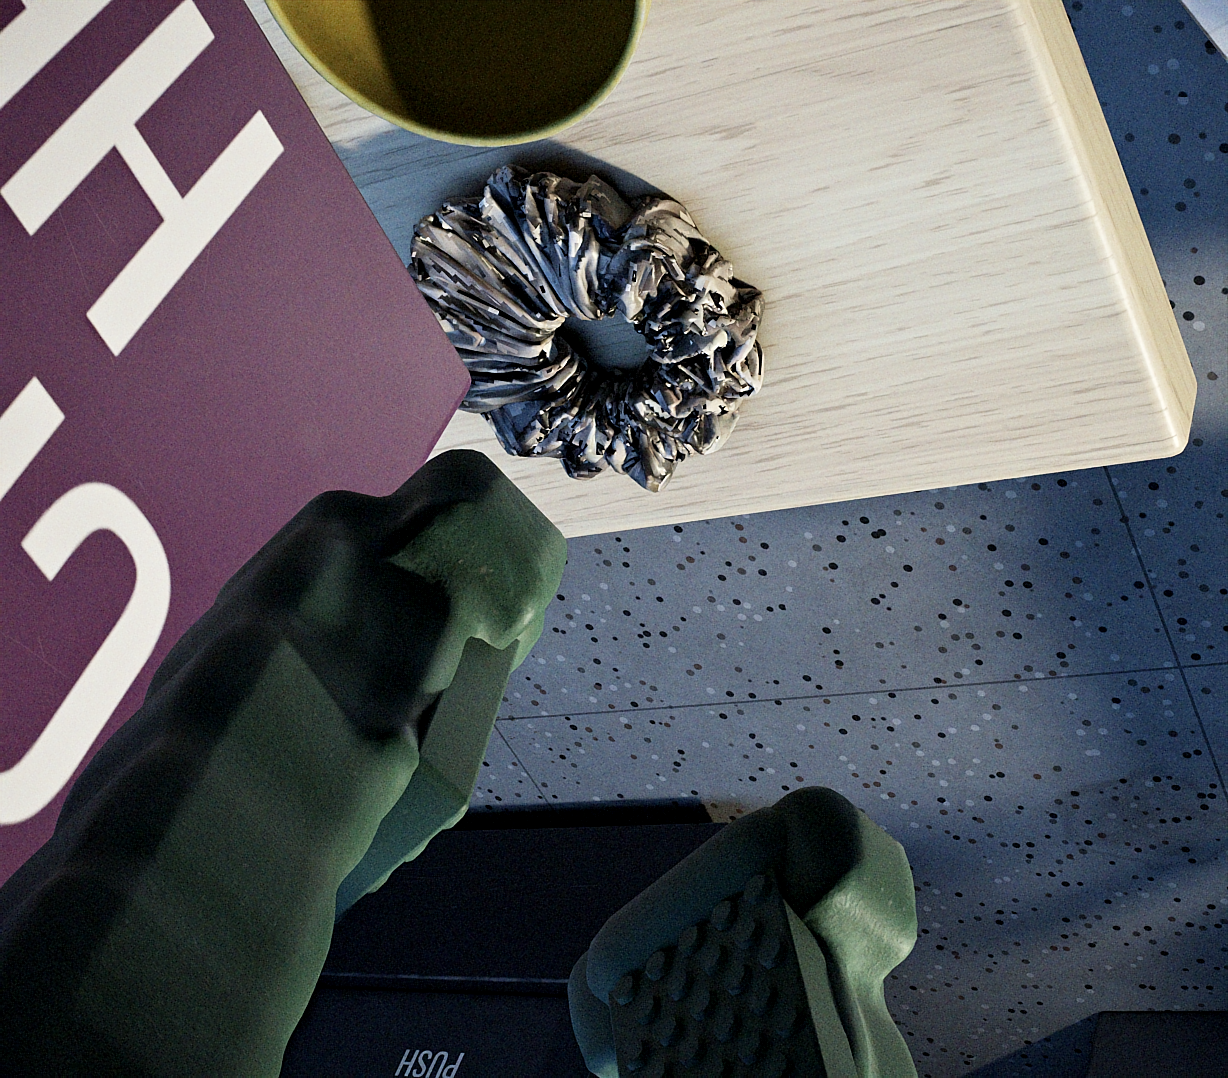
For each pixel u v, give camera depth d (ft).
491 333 1.844
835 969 0.548
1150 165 5.041
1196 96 4.847
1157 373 1.692
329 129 1.824
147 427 0.821
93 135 0.809
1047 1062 8.282
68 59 0.802
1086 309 1.663
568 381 1.861
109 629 0.790
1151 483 5.807
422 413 0.989
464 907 7.808
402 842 0.446
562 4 1.528
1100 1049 7.706
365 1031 7.626
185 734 0.387
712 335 1.743
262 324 0.892
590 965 0.595
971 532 6.221
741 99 1.638
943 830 7.371
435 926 7.801
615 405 1.861
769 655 7.005
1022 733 6.818
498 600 0.510
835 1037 0.516
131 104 0.830
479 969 7.482
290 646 0.437
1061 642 6.427
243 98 0.896
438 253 1.800
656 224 1.698
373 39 1.507
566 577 7.098
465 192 1.821
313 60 1.469
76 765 0.765
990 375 1.753
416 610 0.499
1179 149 4.974
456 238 1.787
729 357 1.768
